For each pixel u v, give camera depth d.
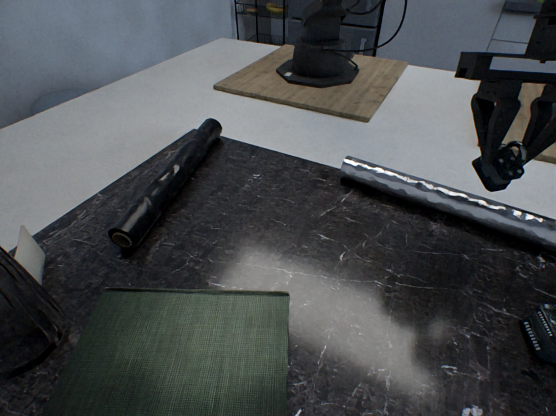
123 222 0.402
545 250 0.415
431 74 0.892
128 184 0.524
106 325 0.308
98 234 0.441
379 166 0.490
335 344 0.325
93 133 0.655
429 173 0.545
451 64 1.904
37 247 0.394
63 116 0.713
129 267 0.398
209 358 0.284
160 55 2.007
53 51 1.495
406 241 0.428
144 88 0.829
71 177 0.543
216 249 0.419
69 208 0.484
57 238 0.436
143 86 0.839
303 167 0.557
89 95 0.798
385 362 0.311
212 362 0.282
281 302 0.325
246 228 0.447
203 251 0.417
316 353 0.318
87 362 0.282
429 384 0.296
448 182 0.526
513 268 0.394
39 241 0.432
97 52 1.669
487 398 0.287
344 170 0.503
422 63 1.976
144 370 0.277
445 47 1.870
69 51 1.553
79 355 0.287
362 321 0.343
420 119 0.692
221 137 0.636
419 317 0.346
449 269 0.393
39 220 0.465
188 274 0.390
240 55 1.027
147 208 0.428
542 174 0.541
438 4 1.771
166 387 0.267
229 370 0.277
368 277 0.385
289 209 0.476
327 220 0.458
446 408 0.282
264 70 0.888
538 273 0.388
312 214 0.468
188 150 0.529
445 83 0.842
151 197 0.441
